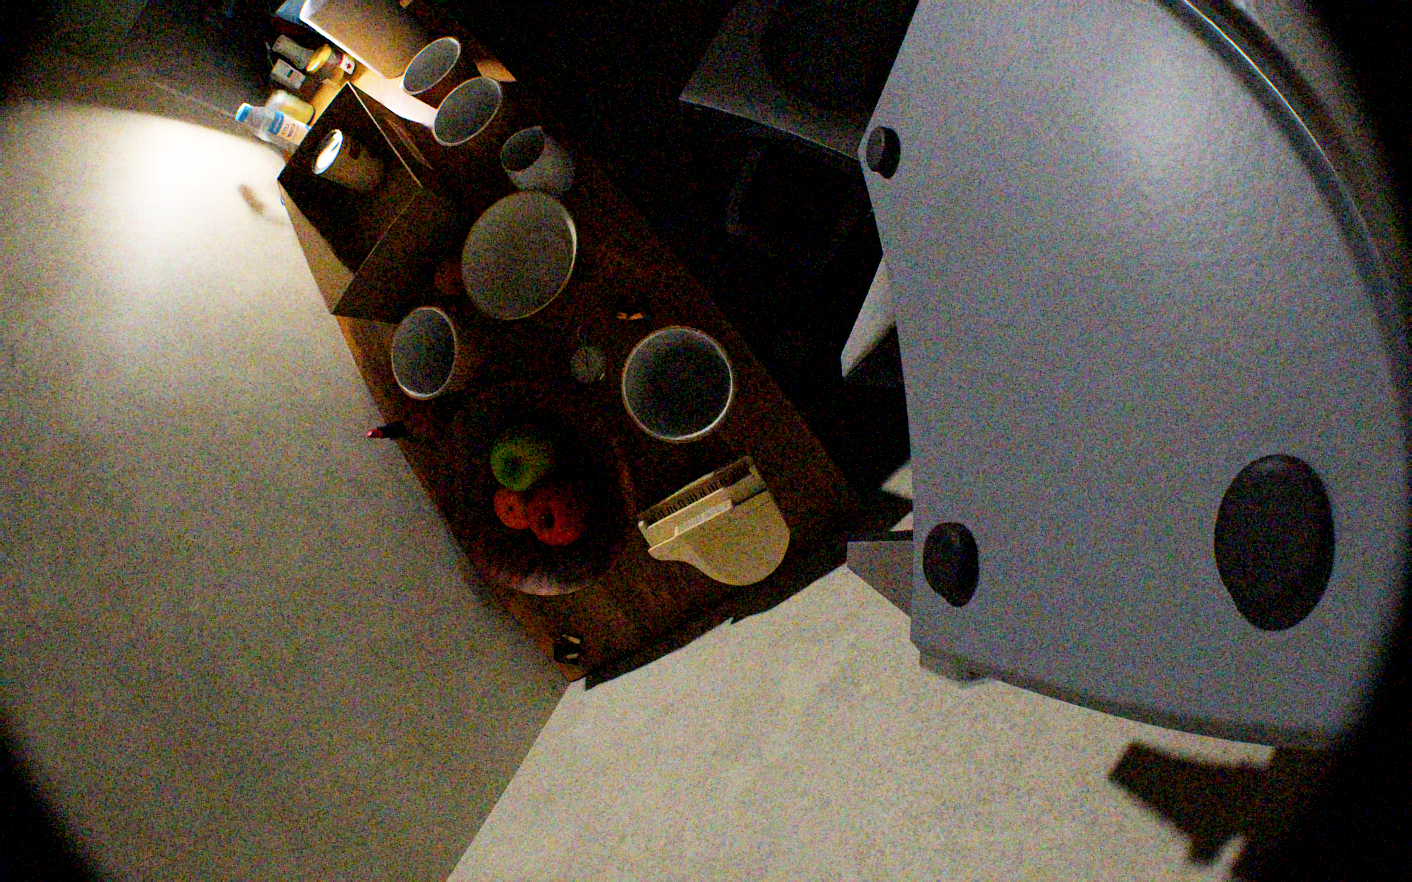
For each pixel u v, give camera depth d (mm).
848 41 401
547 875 180
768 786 192
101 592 96
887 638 254
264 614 244
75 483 103
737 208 1200
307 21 316
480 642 466
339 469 436
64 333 108
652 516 439
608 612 524
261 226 471
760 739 239
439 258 510
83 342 134
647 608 516
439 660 395
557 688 516
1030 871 55
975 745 131
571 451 506
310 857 119
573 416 464
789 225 1086
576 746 360
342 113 445
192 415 262
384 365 554
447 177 523
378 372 556
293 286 503
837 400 1171
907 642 236
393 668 336
